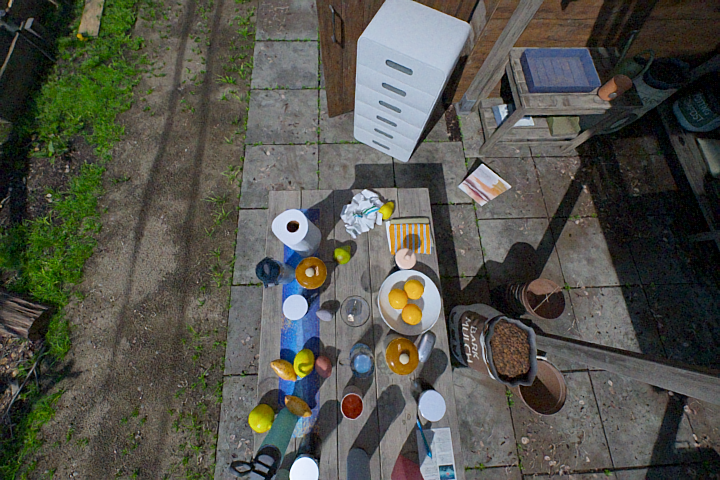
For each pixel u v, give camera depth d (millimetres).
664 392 1613
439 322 954
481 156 2054
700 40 1683
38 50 2153
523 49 1645
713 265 1855
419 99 1383
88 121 2038
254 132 2053
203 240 1799
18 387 1503
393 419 863
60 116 2044
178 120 2073
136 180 1909
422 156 2038
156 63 2221
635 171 2057
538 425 1543
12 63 1981
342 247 965
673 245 1892
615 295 1775
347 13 1354
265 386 878
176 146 1999
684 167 1933
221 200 1854
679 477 1489
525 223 1906
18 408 1492
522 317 1715
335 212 1063
